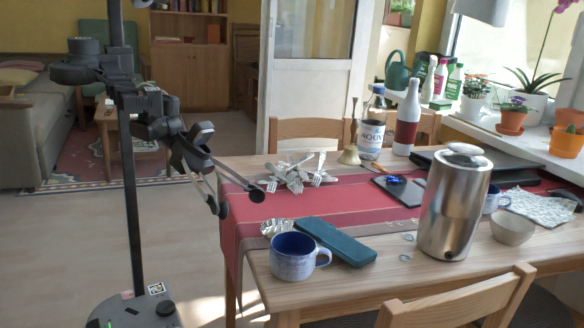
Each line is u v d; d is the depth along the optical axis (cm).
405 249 94.6
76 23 404.9
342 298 79.5
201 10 424.7
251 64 435.4
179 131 93.5
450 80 200.0
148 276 192.8
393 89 223.9
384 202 115.8
